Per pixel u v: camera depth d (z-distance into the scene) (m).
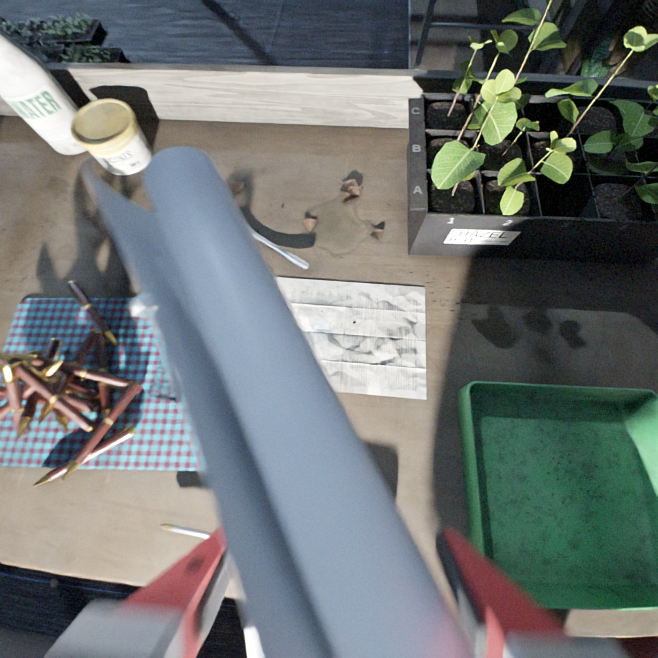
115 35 2.021
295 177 0.544
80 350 0.429
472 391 0.415
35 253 0.512
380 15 1.991
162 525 0.370
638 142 0.399
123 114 0.509
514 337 0.443
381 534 0.076
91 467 0.405
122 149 0.512
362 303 0.465
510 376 0.426
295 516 0.079
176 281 0.127
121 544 0.379
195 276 0.104
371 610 0.069
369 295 0.469
